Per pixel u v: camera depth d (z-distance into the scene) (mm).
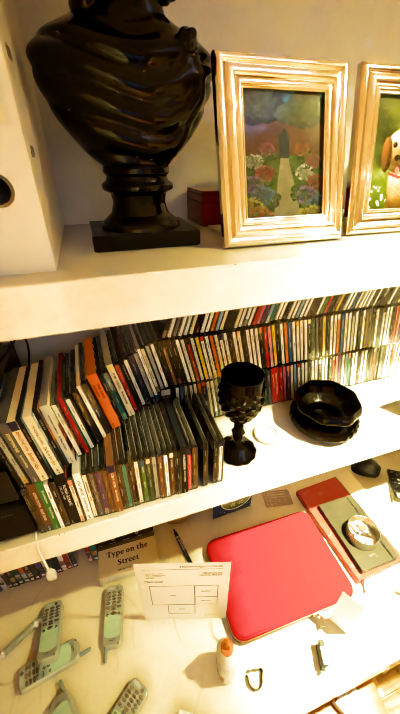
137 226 447
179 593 758
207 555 956
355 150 489
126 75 359
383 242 497
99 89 362
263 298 443
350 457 749
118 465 538
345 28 595
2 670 755
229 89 401
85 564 949
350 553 939
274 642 799
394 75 465
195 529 1037
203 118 597
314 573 901
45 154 484
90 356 580
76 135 399
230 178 431
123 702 696
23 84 370
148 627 824
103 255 433
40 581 911
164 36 364
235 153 422
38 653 745
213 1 519
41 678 727
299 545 965
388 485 1175
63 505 545
